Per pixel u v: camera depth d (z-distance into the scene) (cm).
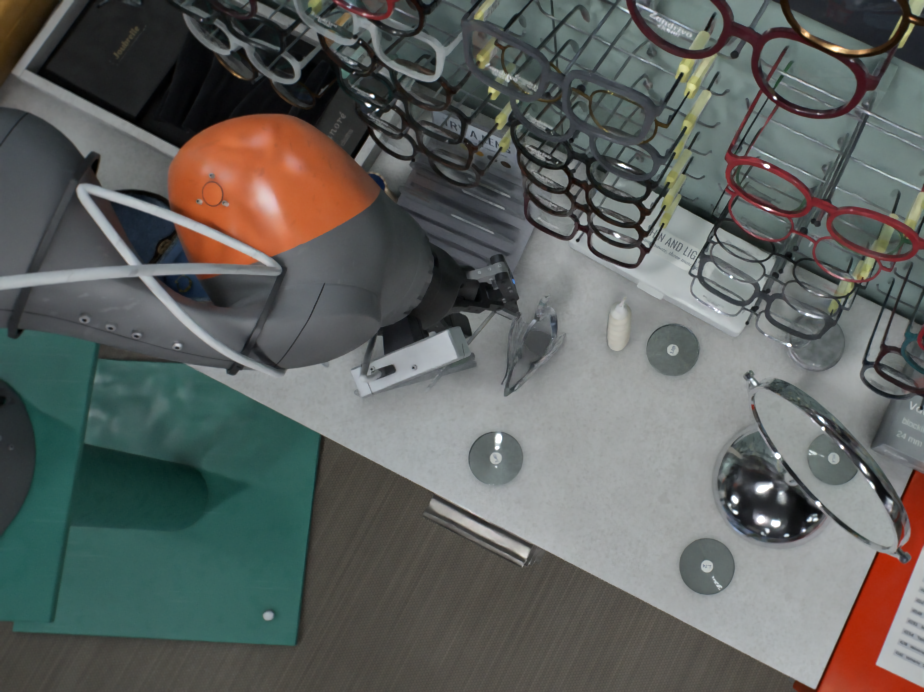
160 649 185.7
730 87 92.1
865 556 117.0
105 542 188.4
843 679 114.0
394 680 185.3
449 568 189.8
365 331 71.8
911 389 97.5
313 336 68.8
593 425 119.6
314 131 70.9
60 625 185.1
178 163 68.6
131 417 193.5
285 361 70.1
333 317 68.5
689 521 117.5
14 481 117.6
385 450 118.5
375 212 72.2
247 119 68.5
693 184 117.7
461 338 82.4
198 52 126.2
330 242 68.6
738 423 120.0
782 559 116.7
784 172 63.5
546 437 119.2
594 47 97.6
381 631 187.1
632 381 120.9
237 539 189.0
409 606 188.2
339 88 125.4
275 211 66.9
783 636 114.9
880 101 82.3
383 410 119.5
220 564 188.0
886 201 98.3
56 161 61.3
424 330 97.4
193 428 193.3
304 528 189.7
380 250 72.3
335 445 194.4
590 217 98.2
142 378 195.2
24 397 122.3
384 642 186.7
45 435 121.4
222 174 66.8
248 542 188.9
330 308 68.4
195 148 68.0
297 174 67.6
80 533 188.7
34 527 119.0
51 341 123.8
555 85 66.0
